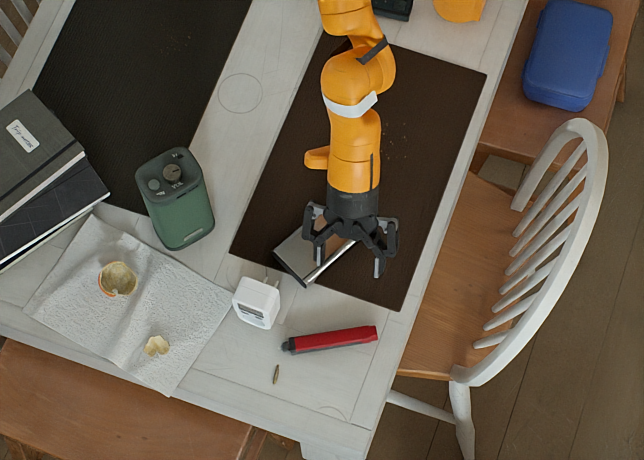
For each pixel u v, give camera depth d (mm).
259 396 2021
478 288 2397
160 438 2172
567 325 2839
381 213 2128
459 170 2157
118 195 2148
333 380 2029
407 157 2165
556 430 2754
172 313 2073
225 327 2063
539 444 2743
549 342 2825
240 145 2180
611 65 2579
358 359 2041
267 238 2116
